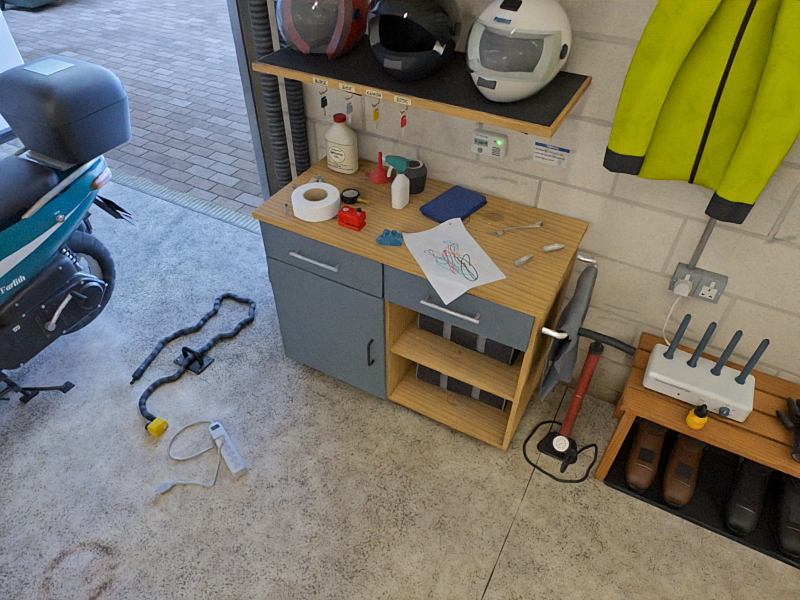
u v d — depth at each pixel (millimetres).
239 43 1908
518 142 1747
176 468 2005
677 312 1842
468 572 1745
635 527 1855
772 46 1166
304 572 1741
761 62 1235
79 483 1957
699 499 1923
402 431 2130
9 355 2053
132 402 2220
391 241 1670
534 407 2218
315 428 2137
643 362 1818
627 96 1370
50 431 2115
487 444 2090
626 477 1940
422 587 1710
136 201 3309
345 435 2115
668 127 1419
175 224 3135
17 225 1921
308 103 2059
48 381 2295
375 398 2245
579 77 1503
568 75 1513
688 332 1868
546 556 1783
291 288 1972
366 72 1516
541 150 1725
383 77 1490
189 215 3202
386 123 1947
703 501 1917
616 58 1464
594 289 1947
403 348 1953
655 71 1292
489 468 2016
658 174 1508
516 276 1580
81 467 2004
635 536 1832
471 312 1606
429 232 1733
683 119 1380
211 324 2549
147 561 1760
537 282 1562
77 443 2078
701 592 1702
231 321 2564
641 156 1452
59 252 2134
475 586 1714
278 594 1692
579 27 1463
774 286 1630
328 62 1571
